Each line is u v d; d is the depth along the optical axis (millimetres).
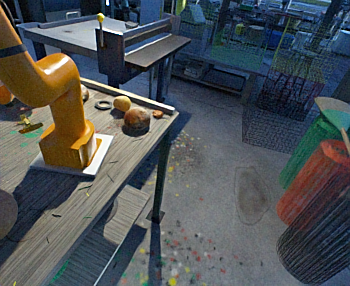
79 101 566
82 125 609
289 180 1770
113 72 1210
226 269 1261
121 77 1209
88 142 609
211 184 1745
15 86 407
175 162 1881
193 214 1511
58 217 518
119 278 1150
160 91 2045
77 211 537
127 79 1364
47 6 2789
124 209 1216
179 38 1692
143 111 816
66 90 507
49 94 441
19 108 821
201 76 3141
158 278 1176
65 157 596
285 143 2341
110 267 1184
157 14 3782
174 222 1444
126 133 798
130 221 1166
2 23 353
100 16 1034
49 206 536
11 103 633
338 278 1311
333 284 1280
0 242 459
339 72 4743
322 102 1610
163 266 1226
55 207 537
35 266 434
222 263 1284
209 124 2419
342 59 5728
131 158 703
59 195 564
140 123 802
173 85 3062
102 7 2981
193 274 1216
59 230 495
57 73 463
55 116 562
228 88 2927
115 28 1655
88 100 934
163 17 1726
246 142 2255
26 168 615
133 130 817
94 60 3353
